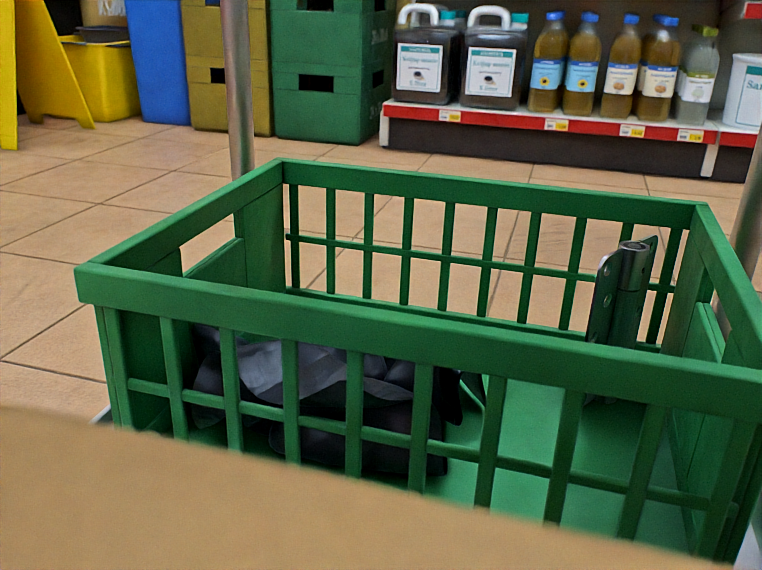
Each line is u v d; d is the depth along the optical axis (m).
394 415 0.462
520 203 0.597
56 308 1.060
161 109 2.354
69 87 2.183
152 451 0.127
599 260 1.312
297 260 0.693
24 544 0.105
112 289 0.397
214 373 0.458
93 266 0.402
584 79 1.858
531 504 0.449
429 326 0.345
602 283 0.496
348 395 0.381
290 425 0.403
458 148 2.057
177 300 0.386
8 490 0.116
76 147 2.030
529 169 1.943
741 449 0.325
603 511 0.445
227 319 0.380
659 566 0.105
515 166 1.970
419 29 1.967
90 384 0.868
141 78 2.325
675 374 0.316
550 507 0.371
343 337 0.362
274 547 0.106
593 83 1.872
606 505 0.450
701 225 0.517
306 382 0.446
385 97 2.351
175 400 0.422
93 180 1.715
